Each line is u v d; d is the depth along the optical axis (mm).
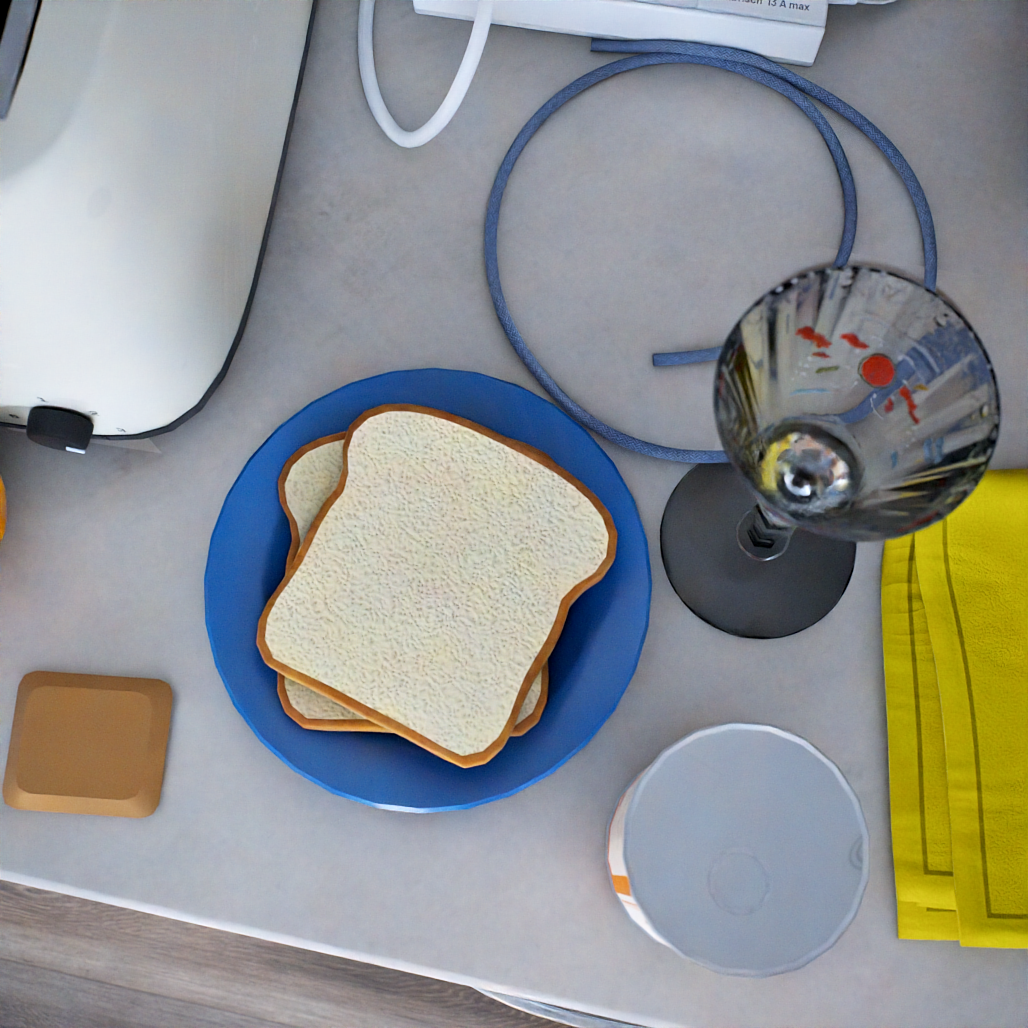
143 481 582
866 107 620
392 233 607
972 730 544
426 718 518
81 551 575
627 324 596
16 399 537
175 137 467
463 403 572
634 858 436
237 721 557
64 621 568
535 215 609
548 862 543
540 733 540
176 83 460
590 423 581
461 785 535
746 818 439
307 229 608
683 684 559
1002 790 538
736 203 609
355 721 530
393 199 611
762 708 556
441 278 602
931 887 532
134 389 528
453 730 517
